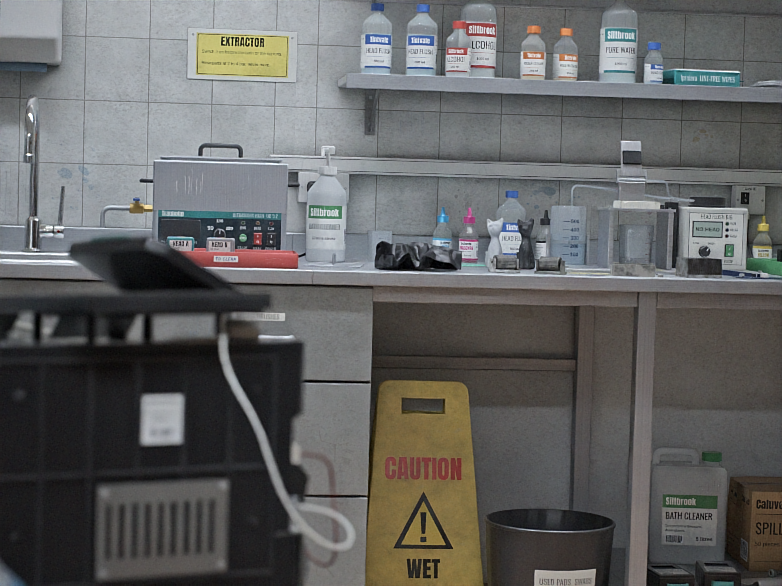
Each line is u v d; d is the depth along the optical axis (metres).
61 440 1.340
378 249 4.055
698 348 4.702
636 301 4.041
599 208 4.317
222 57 4.511
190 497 1.386
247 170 4.169
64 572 1.347
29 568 1.335
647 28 4.631
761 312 4.716
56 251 4.427
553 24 4.603
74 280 3.889
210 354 1.390
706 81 4.491
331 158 4.534
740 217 4.350
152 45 4.493
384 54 4.426
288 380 1.421
